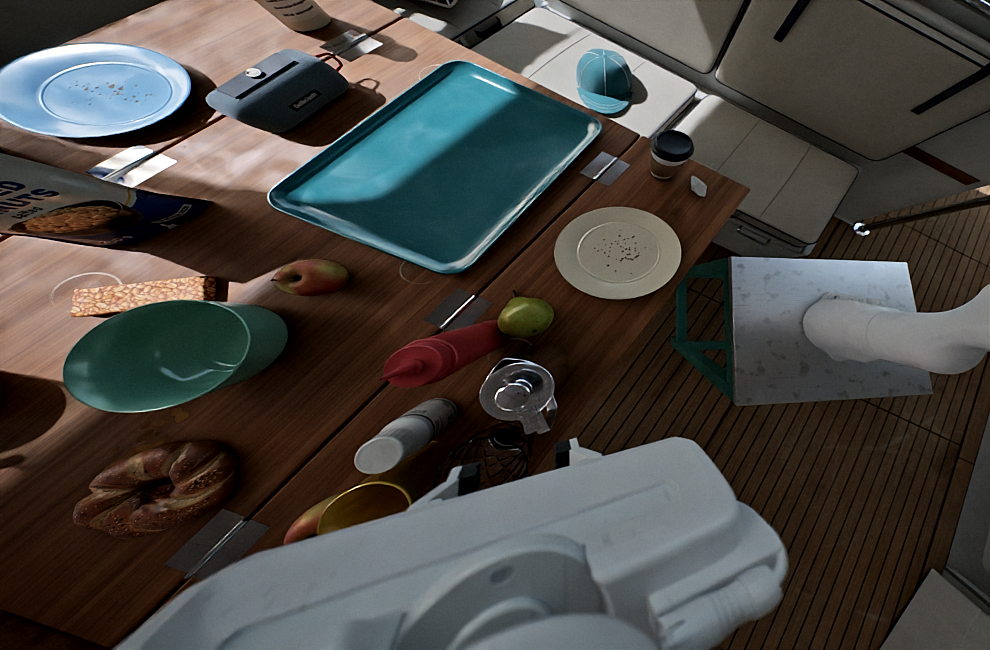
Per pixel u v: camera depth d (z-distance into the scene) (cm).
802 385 57.6
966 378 135.2
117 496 28.8
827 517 109.6
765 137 91.9
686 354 90.1
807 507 109.2
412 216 42.7
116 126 38.6
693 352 87.3
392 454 28.3
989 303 33.0
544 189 45.6
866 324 48.5
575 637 6.4
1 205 27.0
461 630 8.5
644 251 47.3
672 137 42.2
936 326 38.1
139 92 40.3
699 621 8.9
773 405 116.6
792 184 88.6
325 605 9.2
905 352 41.6
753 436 112.2
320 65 40.9
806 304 62.3
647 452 16.5
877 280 67.0
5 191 26.5
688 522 11.4
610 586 9.4
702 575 10.4
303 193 40.9
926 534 114.3
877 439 120.5
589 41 89.6
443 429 34.8
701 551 10.8
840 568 106.0
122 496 29.0
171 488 30.6
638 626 9.4
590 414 104.4
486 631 8.5
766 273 62.5
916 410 126.8
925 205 157.8
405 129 45.7
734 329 58.1
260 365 32.6
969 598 103.1
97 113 38.8
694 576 10.3
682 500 12.6
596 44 89.9
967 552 115.3
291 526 29.5
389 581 9.9
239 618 8.7
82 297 33.3
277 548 11.2
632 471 14.8
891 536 111.9
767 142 91.4
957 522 117.6
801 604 101.0
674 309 119.3
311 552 10.9
